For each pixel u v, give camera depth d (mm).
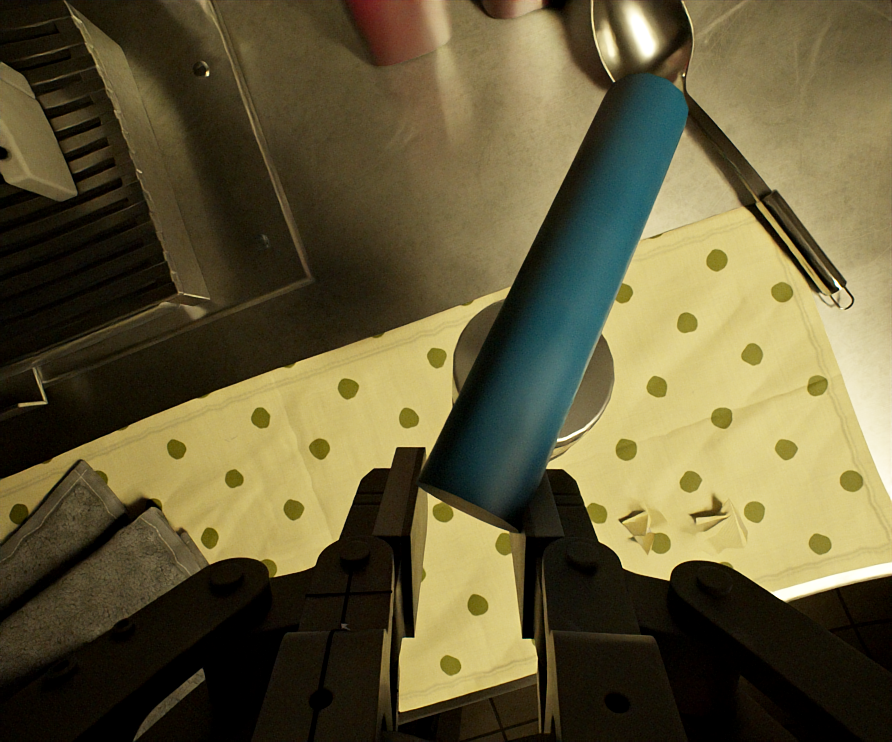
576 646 63
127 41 321
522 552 99
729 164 298
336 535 328
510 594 322
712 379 311
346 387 327
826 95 304
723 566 84
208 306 320
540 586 87
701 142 309
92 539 334
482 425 100
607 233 115
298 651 63
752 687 1190
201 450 334
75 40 289
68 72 289
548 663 70
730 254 309
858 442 305
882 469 306
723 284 309
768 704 1188
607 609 76
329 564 85
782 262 307
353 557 85
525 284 114
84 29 293
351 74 324
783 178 307
